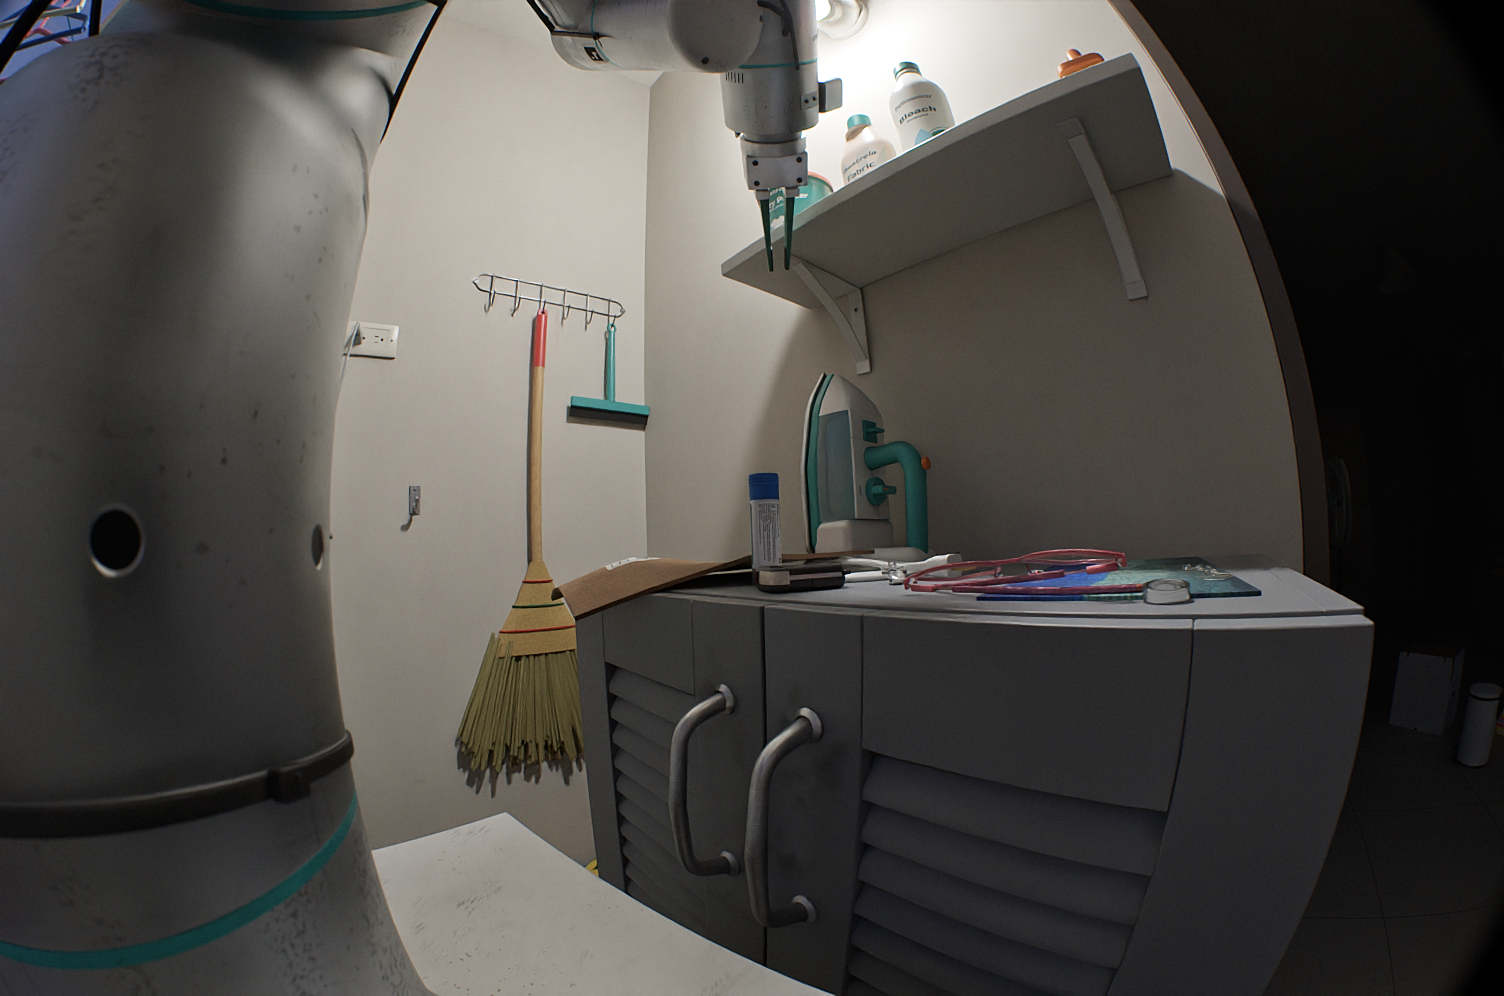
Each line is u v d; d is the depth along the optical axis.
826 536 0.587
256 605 0.060
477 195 0.976
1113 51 0.345
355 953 0.061
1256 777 0.093
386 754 0.807
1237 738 0.102
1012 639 0.177
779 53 0.334
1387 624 1.643
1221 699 0.110
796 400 0.829
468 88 0.942
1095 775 0.143
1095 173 0.350
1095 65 0.255
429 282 0.916
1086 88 0.271
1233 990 0.069
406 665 0.856
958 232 0.543
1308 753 0.079
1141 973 0.104
